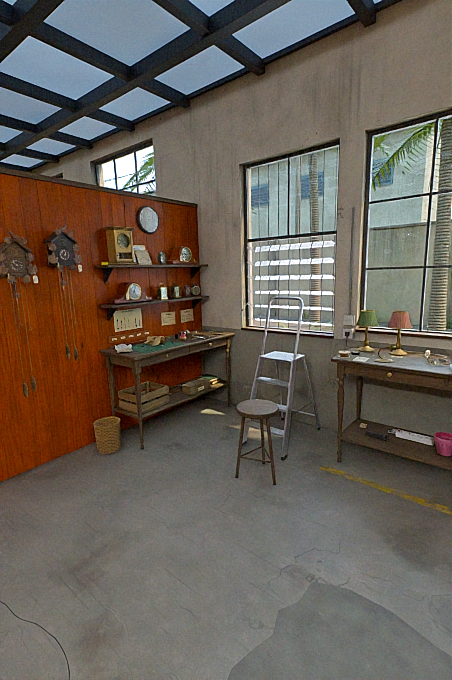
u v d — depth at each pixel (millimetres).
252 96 3444
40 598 1770
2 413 2728
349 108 2921
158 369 3874
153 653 1499
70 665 1470
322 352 3404
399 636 1541
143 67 3232
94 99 3737
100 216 3192
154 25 2816
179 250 3757
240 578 1836
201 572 1879
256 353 3897
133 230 3468
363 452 3034
